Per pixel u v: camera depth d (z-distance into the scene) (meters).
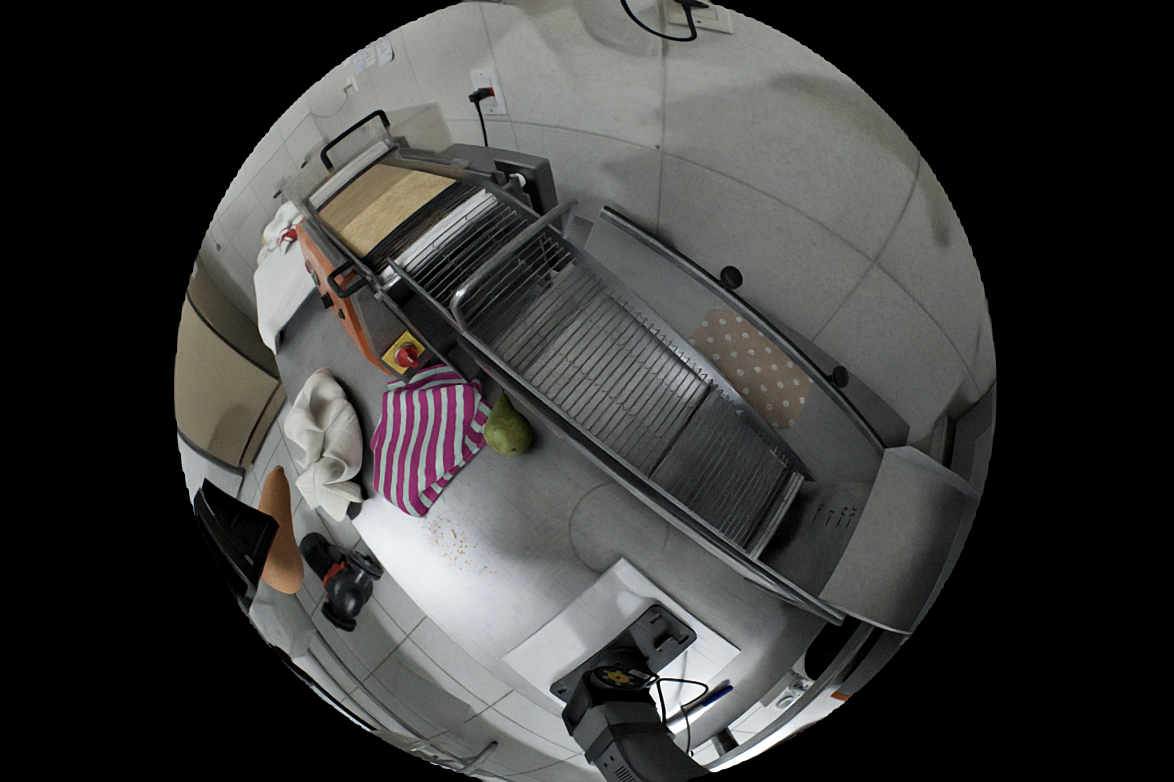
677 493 0.329
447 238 0.290
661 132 0.353
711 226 0.448
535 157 0.308
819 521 0.296
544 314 0.324
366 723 0.557
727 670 0.286
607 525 0.387
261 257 0.713
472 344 0.213
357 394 0.497
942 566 0.097
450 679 0.855
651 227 0.536
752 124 0.260
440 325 0.447
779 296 0.461
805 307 0.436
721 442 0.348
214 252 0.741
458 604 0.356
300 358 0.554
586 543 0.380
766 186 0.325
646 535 0.377
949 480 0.143
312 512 1.168
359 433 0.441
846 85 0.101
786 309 0.470
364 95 0.552
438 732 0.689
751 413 0.329
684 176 0.399
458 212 0.325
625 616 0.328
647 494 0.197
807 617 0.298
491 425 0.392
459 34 0.273
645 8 0.152
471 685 0.846
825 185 0.260
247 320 1.272
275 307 0.525
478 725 0.743
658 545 0.371
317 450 0.399
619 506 0.395
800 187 0.290
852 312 0.369
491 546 0.387
